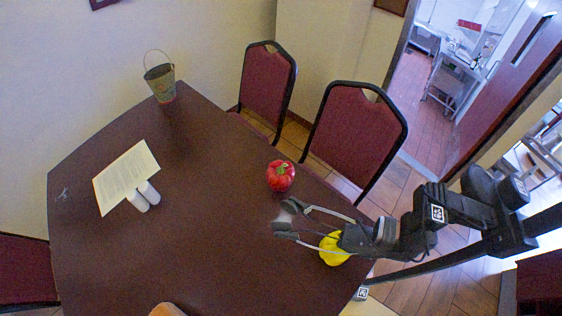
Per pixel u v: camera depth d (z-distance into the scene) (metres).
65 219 0.413
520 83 0.622
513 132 0.742
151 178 0.573
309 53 1.317
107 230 0.433
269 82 0.966
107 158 0.605
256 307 0.376
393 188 1.480
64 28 0.431
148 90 1.069
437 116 2.273
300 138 1.759
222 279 0.413
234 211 0.534
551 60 0.396
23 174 0.512
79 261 0.345
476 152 1.066
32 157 0.540
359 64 1.473
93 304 0.284
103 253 0.385
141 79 0.979
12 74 0.327
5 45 0.260
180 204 0.529
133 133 0.697
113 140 0.667
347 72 1.437
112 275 0.354
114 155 0.617
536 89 0.513
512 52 0.797
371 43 1.273
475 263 0.995
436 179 1.557
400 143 0.667
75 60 0.560
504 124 0.777
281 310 0.374
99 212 0.463
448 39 3.120
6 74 0.306
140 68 0.928
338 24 1.015
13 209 0.488
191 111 0.790
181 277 0.399
